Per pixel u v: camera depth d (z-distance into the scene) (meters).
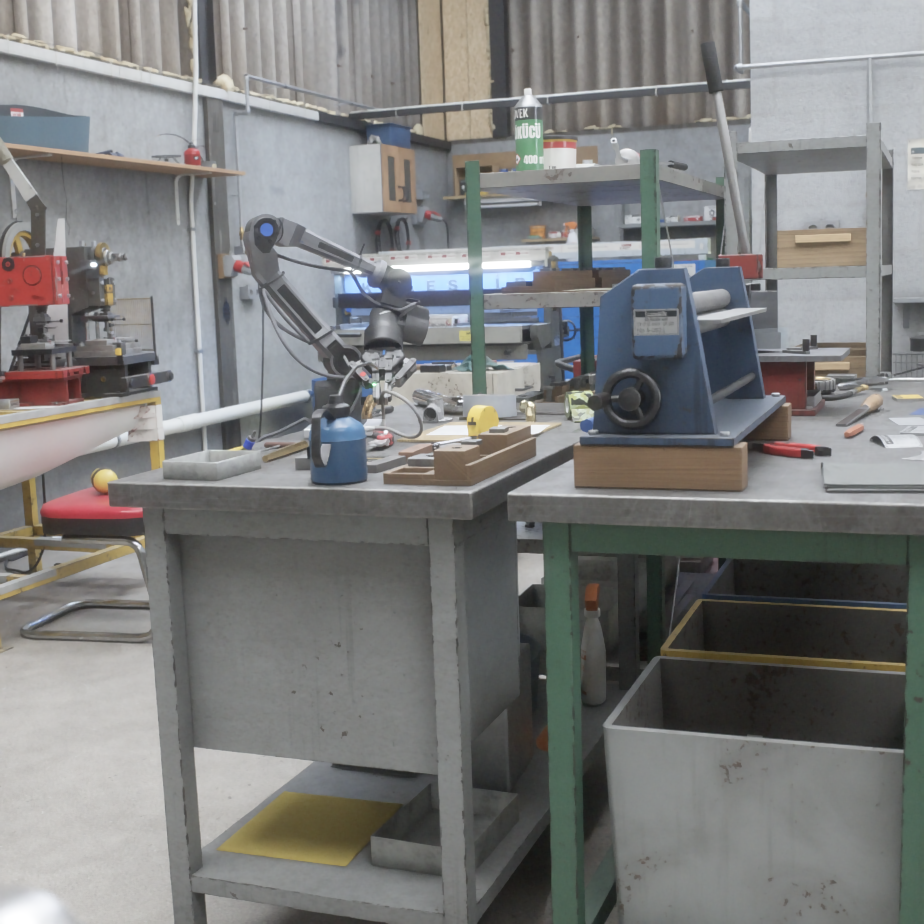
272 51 7.736
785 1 5.428
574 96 8.093
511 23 10.044
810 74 5.437
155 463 4.994
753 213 5.604
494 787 2.365
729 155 2.602
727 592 2.798
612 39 9.834
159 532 1.993
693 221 9.440
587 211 3.912
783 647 2.475
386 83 9.351
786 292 5.604
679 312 1.679
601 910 1.966
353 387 2.455
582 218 3.921
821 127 5.453
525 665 2.465
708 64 2.585
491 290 6.650
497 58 10.075
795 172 4.071
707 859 1.820
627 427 1.740
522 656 2.442
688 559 4.358
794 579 2.845
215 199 7.045
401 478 1.852
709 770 1.793
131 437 4.960
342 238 8.598
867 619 2.414
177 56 6.779
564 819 1.824
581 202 3.704
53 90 5.785
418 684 1.921
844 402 2.754
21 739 3.308
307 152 8.105
